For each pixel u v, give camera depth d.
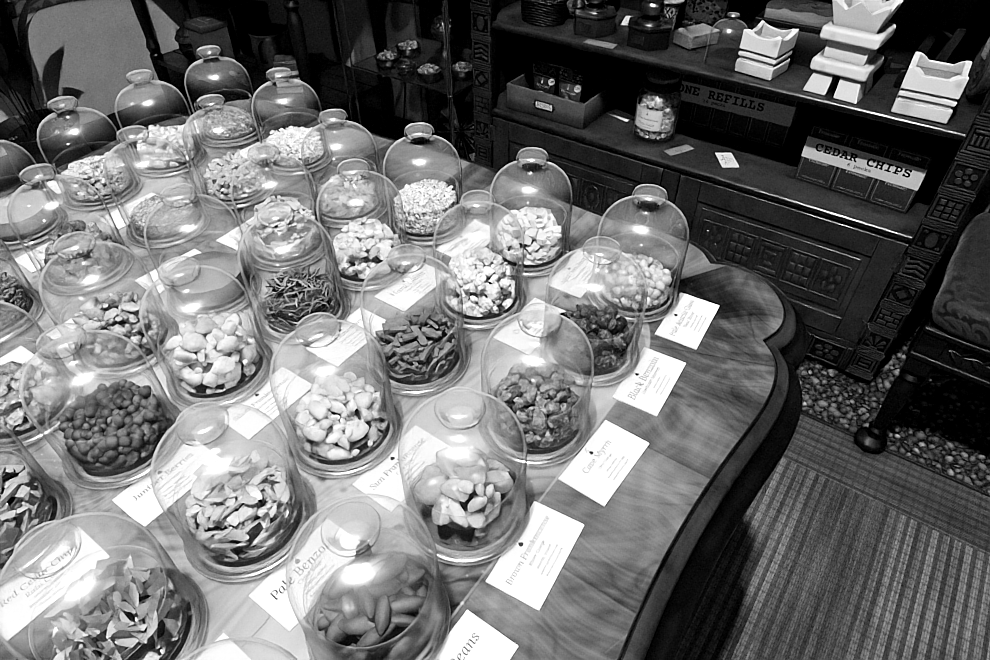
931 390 1.623
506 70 1.900
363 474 0.520
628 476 0.519
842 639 1.170
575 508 0.498
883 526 1.336
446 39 1.760
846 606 1.214
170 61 2.527
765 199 1.526
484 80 1.789
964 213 1.291
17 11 2.184
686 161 1.616
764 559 1.285
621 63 1.859
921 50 1.386
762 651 1.155
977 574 1.258
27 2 1.988
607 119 1.790
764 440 0.562
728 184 1.552
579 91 1.756
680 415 0.565
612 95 1.815
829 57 1.304
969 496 1.387
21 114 2.235
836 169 1.481
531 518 0.491
